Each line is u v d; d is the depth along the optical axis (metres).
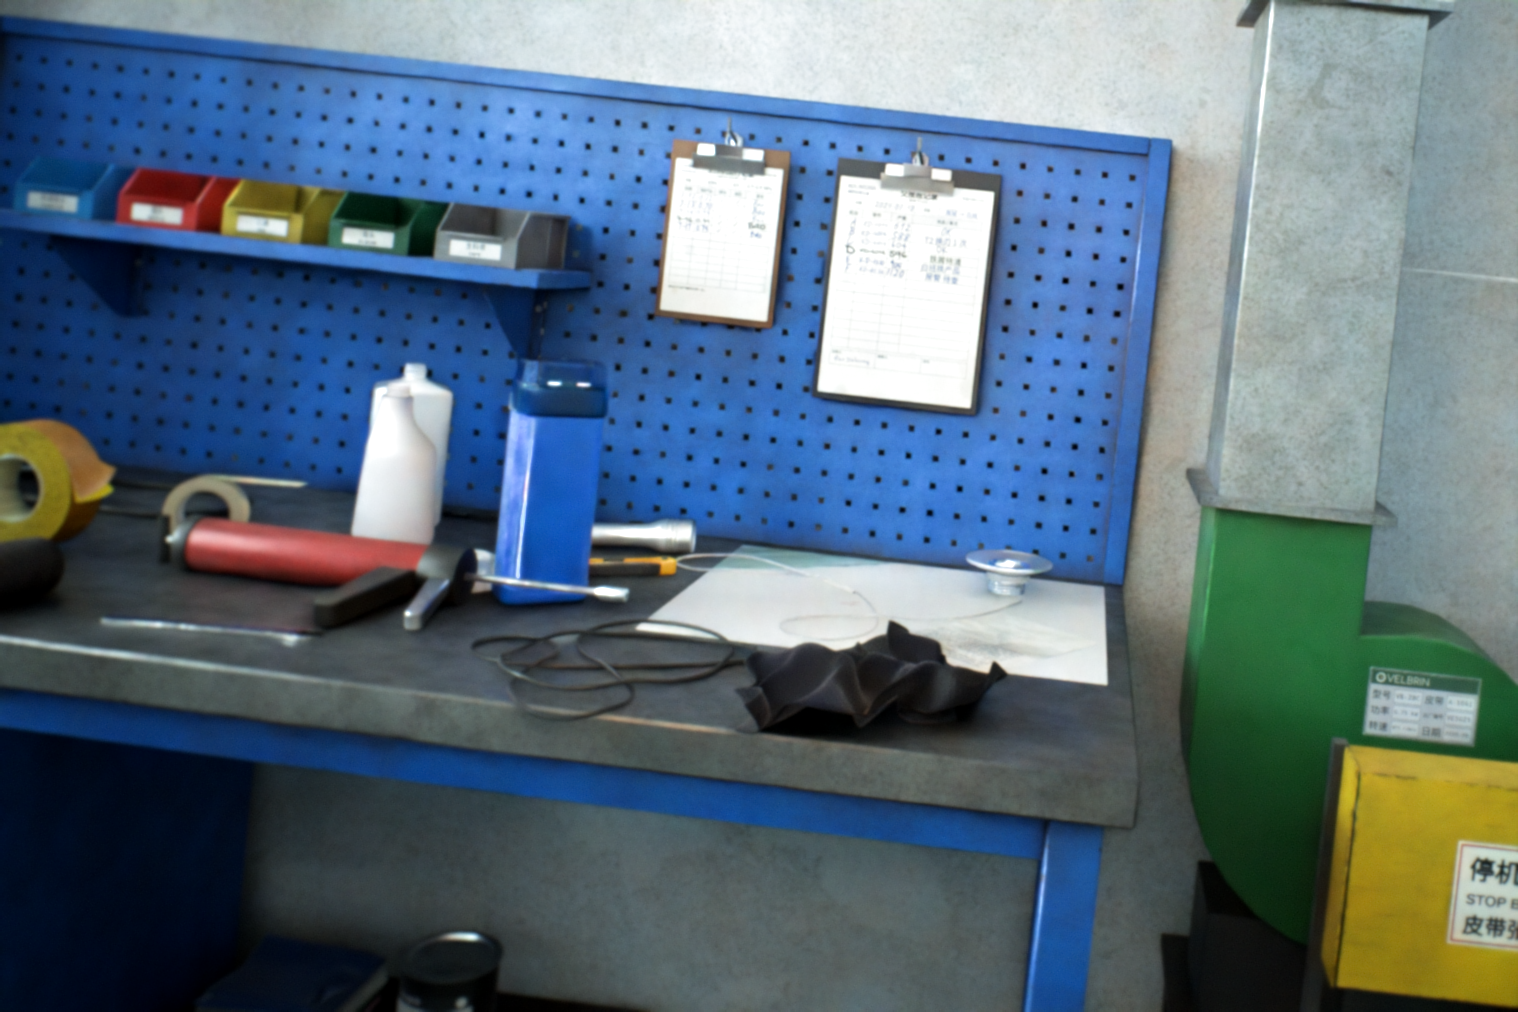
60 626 1.224
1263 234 1.597
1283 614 1.594
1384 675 1.590
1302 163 1.596
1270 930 1.607
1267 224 1.597
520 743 1.166
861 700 1.221
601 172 1.902
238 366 1.913
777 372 1.894
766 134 1.896
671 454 1.897
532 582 1.438
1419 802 1.299
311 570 1.418
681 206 1.872
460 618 1.390
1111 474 1.882
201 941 1.781
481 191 1.906
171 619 1.281
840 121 1.887
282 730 1.207
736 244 1.870
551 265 1.841
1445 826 1.298
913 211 1.864
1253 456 1.596
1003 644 1.513
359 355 1.909
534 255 1.782
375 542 1.436
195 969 1.773
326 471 1.909
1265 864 1.593
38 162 1.771
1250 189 1.606
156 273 1.916
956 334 1.862
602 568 1.615
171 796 1.689
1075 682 1.408
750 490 1.894
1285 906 1.592
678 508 1.897
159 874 1.680
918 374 1.863
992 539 1.886
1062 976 1.179
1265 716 1.594
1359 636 1.593
